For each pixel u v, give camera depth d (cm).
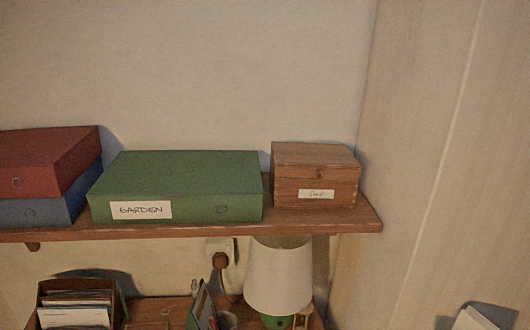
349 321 104.2
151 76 75.7
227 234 71.1
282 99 85.1
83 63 70.4
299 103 86.4
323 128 91.4
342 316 111.0
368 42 80.7
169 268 107.1
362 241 92.2
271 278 86.1
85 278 92.3
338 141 94.3
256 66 79.4
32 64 67.3
